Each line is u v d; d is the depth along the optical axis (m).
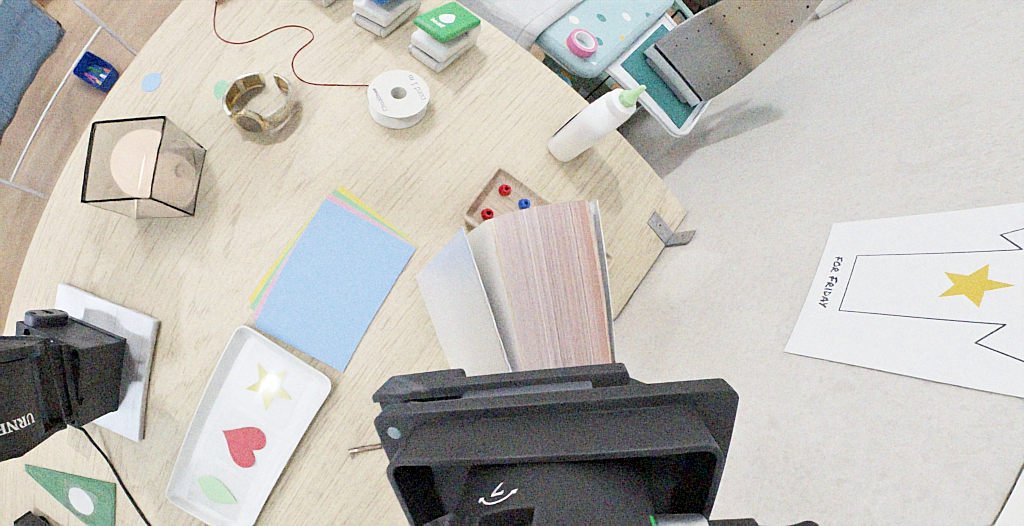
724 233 0.293
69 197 0.197
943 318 0.092
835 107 0.198
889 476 0.097
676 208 0.362
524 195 0.316
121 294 0.248
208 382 0.286
